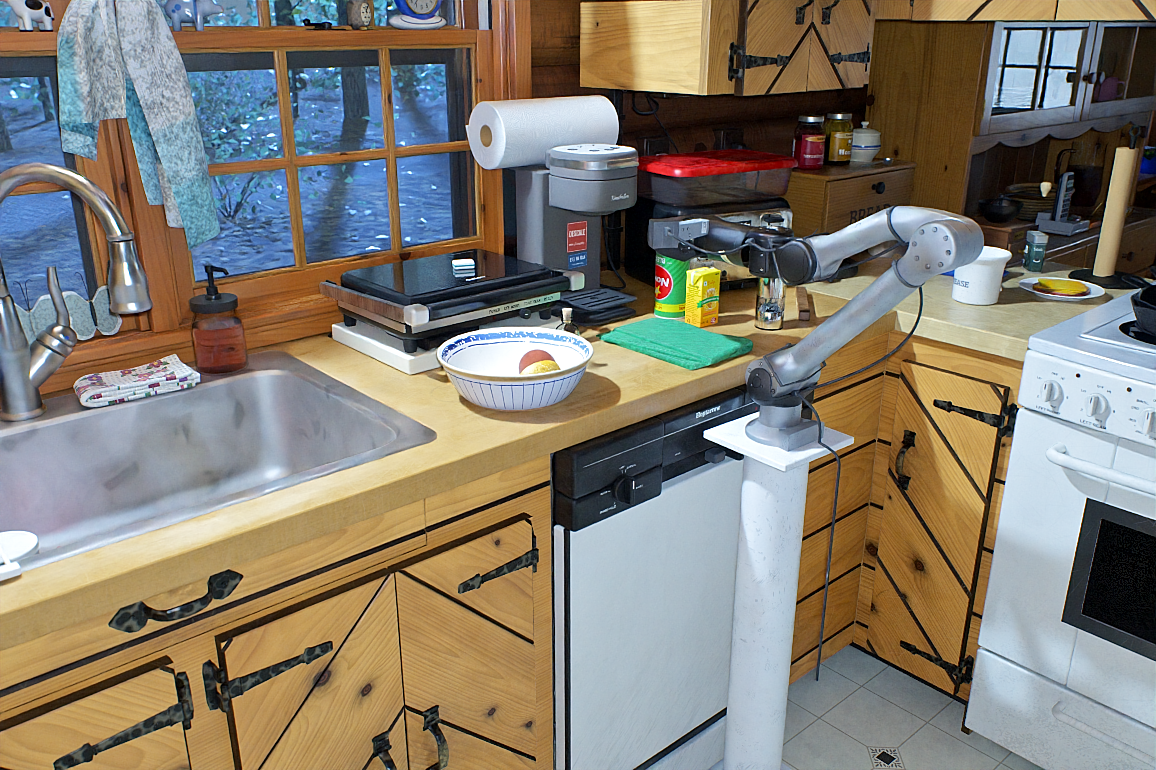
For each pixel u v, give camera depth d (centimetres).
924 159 266.1
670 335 175.0
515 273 171.7
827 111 271.2
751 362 150.6
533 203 185.1
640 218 209.8
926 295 206.3
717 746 195.9
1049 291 202.9
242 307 173.9
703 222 153.5
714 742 194.7
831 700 222.3
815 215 236.5
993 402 184.7
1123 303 194.8
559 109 185.9
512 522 140.0
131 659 108.2
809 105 263.0
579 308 184.2
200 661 114.1
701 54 180.5
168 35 144.1
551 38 199.8
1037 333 176.0
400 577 128.0
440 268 175.2
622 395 150.9
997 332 181.6
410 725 136.3
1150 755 175.9
